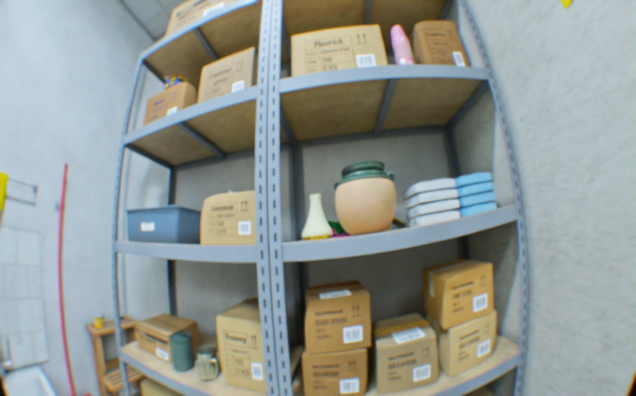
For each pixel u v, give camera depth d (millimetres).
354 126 1000
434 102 814
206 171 1145
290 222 1031
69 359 486
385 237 542
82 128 808
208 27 857
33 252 401
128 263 1121
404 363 511
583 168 240
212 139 959
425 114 910
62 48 566
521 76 441
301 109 831
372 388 544
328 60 733
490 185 594
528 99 427
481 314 499
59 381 366
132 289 1082
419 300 890
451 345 497
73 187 737
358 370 528
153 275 1079
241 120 847
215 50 1001
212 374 588
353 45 734
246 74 801
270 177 607
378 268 946
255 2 801
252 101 740
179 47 907
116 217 702
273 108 646
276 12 725
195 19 870
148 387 587
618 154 131
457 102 804
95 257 868
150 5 1175
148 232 685
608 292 137
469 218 516
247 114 813
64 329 491
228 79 814
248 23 897
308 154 1083
